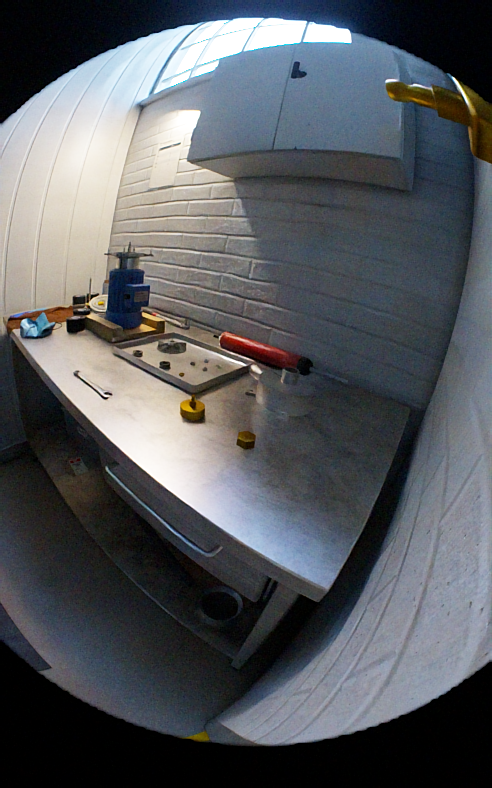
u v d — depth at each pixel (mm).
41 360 716
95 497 1157
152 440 515
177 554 1004
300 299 979
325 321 951
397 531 364
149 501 515
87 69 524
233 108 640
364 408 789
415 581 163
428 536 203
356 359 924
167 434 541
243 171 876
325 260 894
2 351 1170
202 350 990
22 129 583
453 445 274
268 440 582
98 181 1249
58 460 1290
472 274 494
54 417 1608
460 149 507
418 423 850
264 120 609
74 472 1254
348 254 846
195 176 1074
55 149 891
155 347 947
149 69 910
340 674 140
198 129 730
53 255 1248
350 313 897
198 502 403
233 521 382
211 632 715
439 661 53
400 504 483
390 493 813
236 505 412
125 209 1382
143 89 1026
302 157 646
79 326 982
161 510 497
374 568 364
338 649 211
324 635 345
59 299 1396
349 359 937
